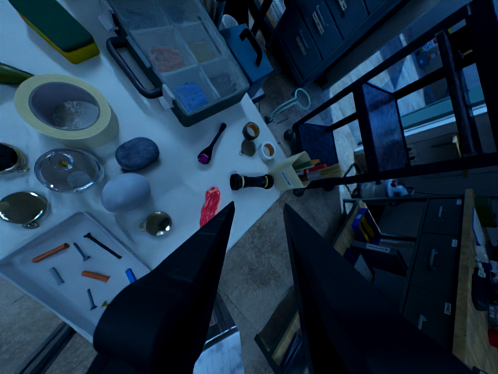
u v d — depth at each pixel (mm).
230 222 92
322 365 53
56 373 664
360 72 2414
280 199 1358
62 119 239
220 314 379
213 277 74
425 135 1468
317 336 57
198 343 62
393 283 1348
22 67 226
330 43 1150
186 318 68
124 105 280
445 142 1403
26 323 643
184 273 53
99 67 269
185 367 51
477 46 531
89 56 260
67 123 241
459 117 558
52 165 210
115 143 267
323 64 1247
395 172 759
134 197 223
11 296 633
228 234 90
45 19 221
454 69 568
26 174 216
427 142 1486
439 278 791
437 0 1049
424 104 3947
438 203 1108
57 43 224
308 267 55
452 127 1324
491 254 935
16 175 211
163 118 308
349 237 1431
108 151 261
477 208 973
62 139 211
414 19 1151
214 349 299
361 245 1364
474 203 981
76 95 239
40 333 657
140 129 287
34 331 650
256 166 400
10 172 205
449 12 3678
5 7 225
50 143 230
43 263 211
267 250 1234
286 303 1259
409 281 853
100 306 232
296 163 395
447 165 614
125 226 260
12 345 620
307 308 61
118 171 264
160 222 273
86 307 225
